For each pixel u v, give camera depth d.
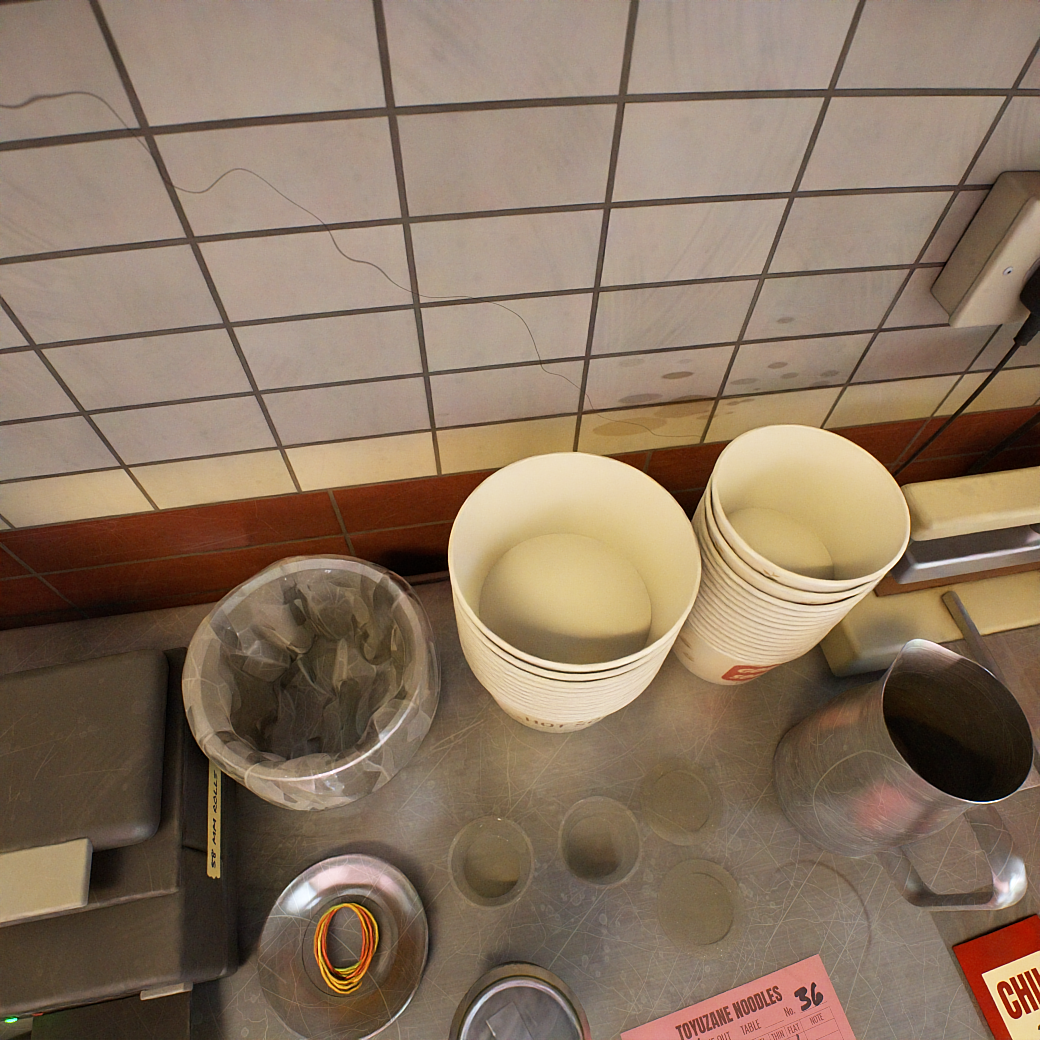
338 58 0.247
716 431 0.488
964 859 0.429
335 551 0.533
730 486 0.420
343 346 0.364
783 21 0.261
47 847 0.313
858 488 0.396
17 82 0.232
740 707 0.487
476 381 0.404
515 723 0.476
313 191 0.289
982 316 0.380
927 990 0.387
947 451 0.569
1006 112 0.310
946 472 0.600
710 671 0.475
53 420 0.369
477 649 0.372
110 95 0.242
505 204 0.310
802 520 0.440
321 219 0.300
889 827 0.360
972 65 0.288
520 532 0.444
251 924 0.400
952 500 0.384
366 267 0.325
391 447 0.441
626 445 0.483
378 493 0.480
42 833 0.316
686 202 0.325
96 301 0.313
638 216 0.328
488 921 0.405
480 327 0.370
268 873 0.417
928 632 0.466
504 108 0.274
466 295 0.350
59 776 0.332
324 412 0.403
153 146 0.260
